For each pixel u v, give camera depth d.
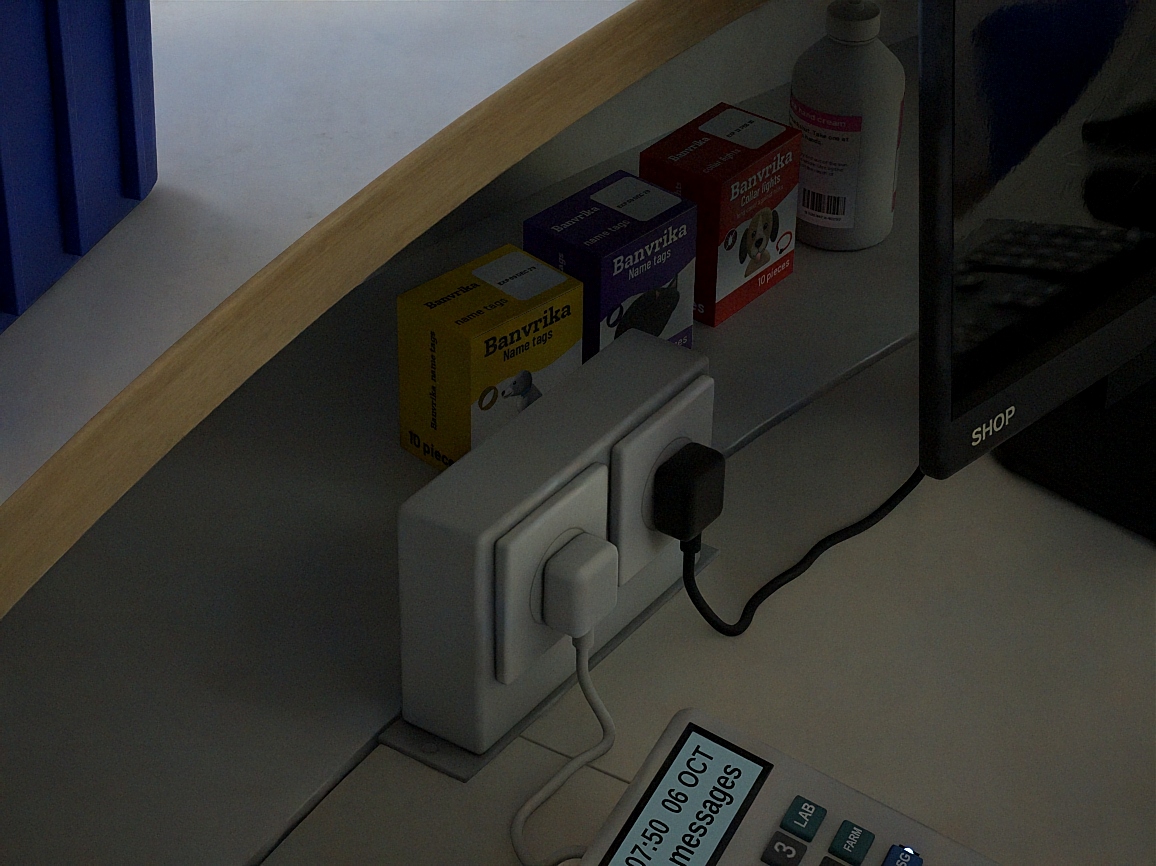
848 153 1.765
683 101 1.937
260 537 1.545
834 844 1.272
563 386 1.426
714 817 1.270
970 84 1.315
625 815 1.259
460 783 1.380
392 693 1.436
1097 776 1.391
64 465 0.975
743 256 1.727
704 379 1.442
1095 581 1.523
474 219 1.831
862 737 1.413
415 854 1.338
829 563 1.533
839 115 1.752
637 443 1.396
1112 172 1.429
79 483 0.988
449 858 1.336
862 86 1.745
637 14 1.275
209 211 1.112
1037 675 1.456
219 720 1.417
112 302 1.055
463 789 1.376
